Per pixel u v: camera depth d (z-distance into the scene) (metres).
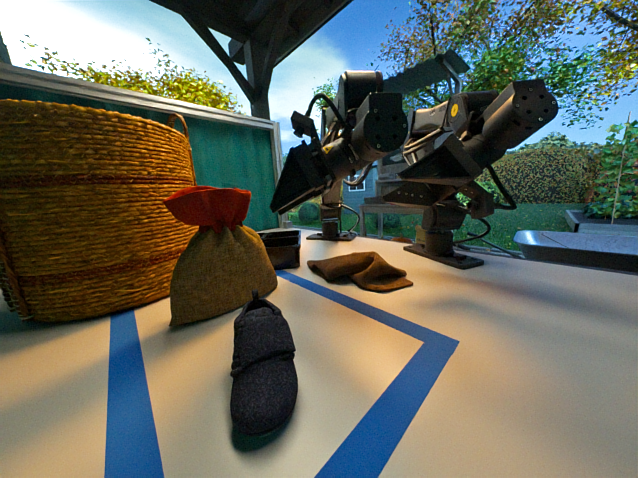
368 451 0.151
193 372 0.229
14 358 0.268
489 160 0.357
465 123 0.376
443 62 1.588
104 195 0.331
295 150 0.302
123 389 0.214
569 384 0.193
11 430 0.181
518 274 0.424
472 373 0.209
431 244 0.537
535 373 0.205
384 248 0.661
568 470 0.136
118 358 0.257
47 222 0.306
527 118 0.281
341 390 0.199
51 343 0.293
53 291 0.320
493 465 0.141
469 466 0.141
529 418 0.167
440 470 0.140
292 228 1.144
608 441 0.150
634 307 0.299
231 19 1.706
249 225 1.083
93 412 0.192
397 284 0.400
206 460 0.152
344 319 0.308
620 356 0.220
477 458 0.145
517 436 0.156
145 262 0.372
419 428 0.164
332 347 0.254
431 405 0.181
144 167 0.366
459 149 0.304
